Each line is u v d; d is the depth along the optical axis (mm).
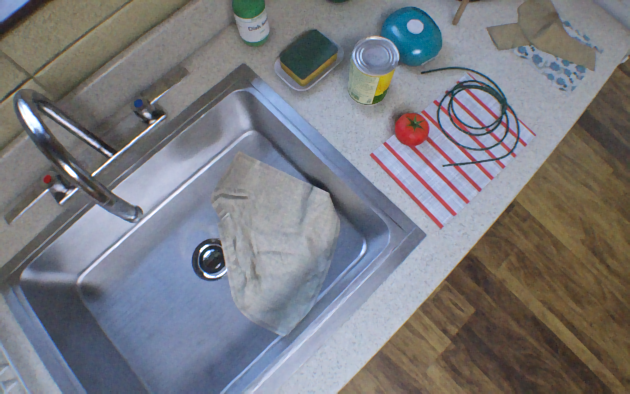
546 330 1333
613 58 712
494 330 1340
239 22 664
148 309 715
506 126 663
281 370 544
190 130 683
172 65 706
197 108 684
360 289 579
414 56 663
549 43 711
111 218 689
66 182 619
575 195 1497
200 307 715
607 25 739
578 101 680
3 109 518
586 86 691
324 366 547
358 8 753
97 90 612
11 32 449
